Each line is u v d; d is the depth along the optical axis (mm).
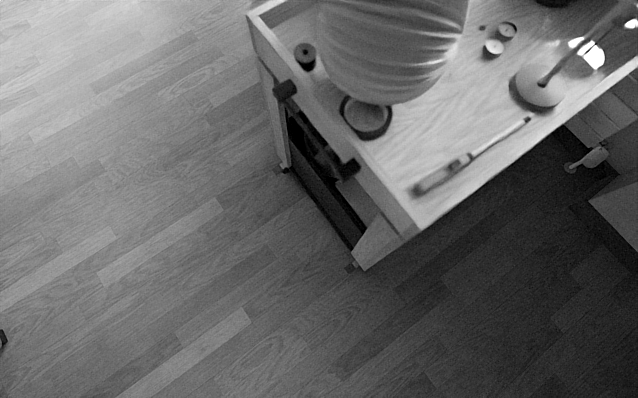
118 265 1313
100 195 1390
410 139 682
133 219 1365
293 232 1363
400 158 670
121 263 1315
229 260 1327
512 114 703
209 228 1361
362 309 1285
